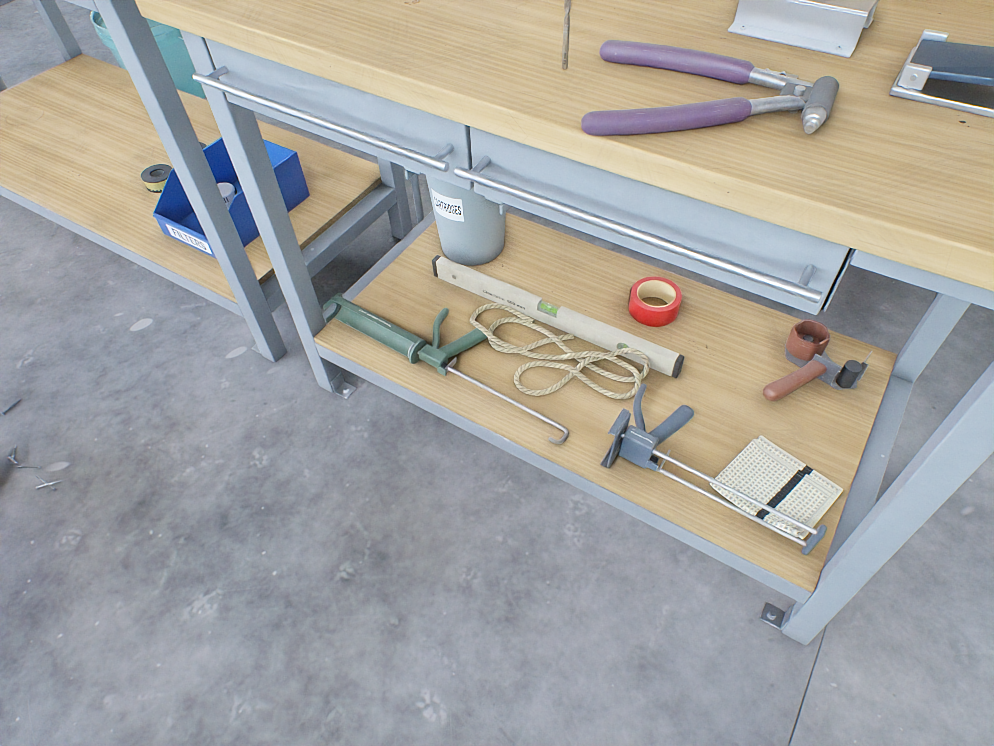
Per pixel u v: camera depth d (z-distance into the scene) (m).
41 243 2.022
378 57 0.820
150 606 1.333
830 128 0.698
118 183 1.860
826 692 1.203
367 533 1.413
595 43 0.826
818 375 1.350
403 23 0.872
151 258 1.677
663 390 1.372
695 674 1.226
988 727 1.166
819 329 1.413
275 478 1.502
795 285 0.692
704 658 1.242
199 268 1.639
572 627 1.282
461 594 1.327
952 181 0.638
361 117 0.926
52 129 2.032
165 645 1.286
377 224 2.039
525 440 1.306
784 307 1.778
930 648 1.245
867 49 0.793
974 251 0.582
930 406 1.571
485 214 1.499
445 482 1.483
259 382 1.673
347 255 1.956
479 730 1.179
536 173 0.827
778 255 0.725
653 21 0.855
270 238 1.289
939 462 0.800
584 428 1.320
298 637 1.286
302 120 0.999
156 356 1.735
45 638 1.303
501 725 1.183
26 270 1.950
